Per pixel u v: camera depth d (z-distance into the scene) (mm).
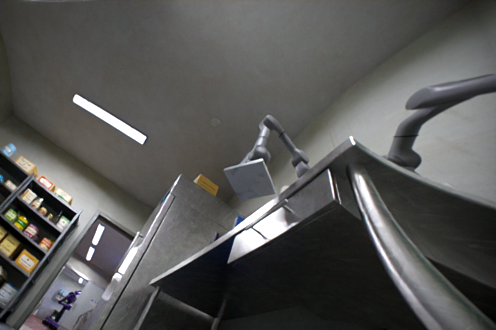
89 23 2305
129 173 3781
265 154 739
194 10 1850
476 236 515
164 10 1946
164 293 1640
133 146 3367
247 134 2533
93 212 3697
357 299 629
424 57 1360
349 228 474
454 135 957
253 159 755
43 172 3698
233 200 3130
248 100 2266
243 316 1371
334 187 476
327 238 522
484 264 505
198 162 3090
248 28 1779
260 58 1916
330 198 459
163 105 2736
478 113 967
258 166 676
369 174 492
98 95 2996
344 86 1756
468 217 493
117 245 5744
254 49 1883
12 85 3523
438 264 456
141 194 4006
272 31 1718
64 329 6060
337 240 512
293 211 583
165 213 2040
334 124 1662
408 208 513
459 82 675
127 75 2633
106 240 5824
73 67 2819
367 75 1652
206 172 3144
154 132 3057
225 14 1776
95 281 7395
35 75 3163
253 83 2118
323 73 1758
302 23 1610
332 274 601
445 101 684
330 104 1884
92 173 4079
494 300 472
